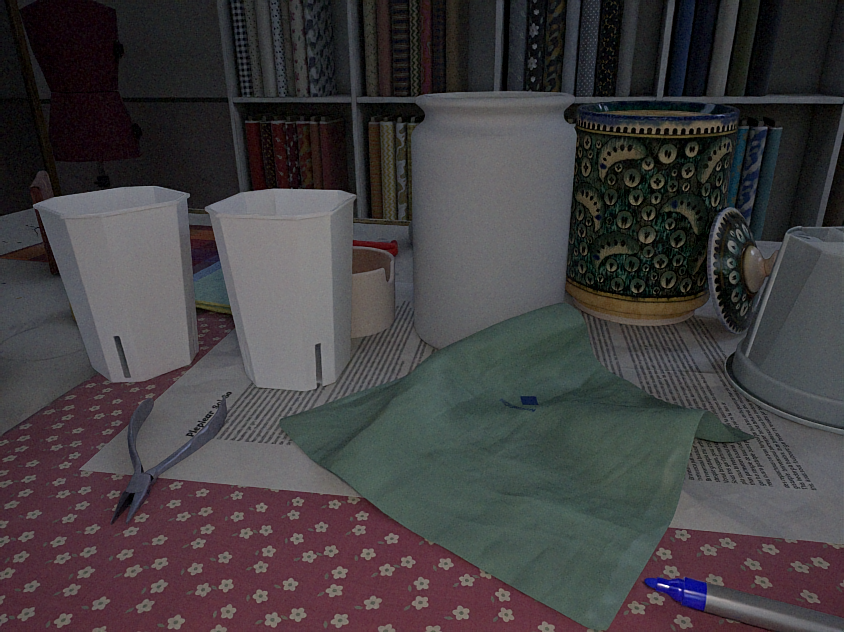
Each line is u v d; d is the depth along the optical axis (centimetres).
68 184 309.4
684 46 196.8
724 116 52.3
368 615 29.0
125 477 39.0
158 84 286.6
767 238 233.8
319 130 245.4
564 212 50.9
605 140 54.8
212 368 52.9
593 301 60.3
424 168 49.9
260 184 259.5
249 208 51.2
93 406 47.3
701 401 46.6
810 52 208.8
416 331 57.6
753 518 34.6
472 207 48.2
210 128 287.2
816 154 207.0
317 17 232.3
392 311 60.5
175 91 285.4
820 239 48.4
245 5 233.6
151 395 48.7
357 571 31.5
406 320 62.2
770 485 37.3
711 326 59.7
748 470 38.7
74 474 39.4
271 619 28.8
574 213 60.2
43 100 291.3
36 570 31.9
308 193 51.5
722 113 58.0
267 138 251.1
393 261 59.3
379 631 28.1
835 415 42.4
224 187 296.6
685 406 46.0
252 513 35.7
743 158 205.8
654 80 220.3
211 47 272.4
